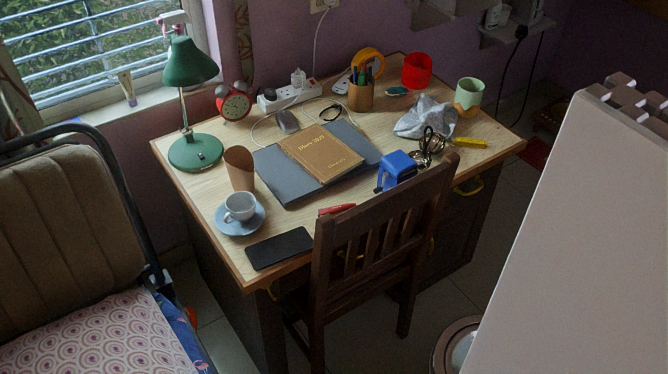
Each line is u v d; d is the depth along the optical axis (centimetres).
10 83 123.8
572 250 27.7
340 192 141.0
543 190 27.7
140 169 169.5
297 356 180.5
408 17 196.9
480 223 184.3
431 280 190.7
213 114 172.9
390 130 159.7
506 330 35.7
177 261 205.1
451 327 136.6
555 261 29.1
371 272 152.2
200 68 116.7
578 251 27.3
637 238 23.9
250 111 165.2
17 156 117.1
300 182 140.4
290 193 137.5
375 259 138.2
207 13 154.8
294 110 165.9
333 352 181.8
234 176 133.3
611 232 25.0
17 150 127.8
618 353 27.7
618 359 27.9
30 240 117.4
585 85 267.8
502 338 36.5
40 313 126.3
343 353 181.6
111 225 126.2
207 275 187.9
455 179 145.7
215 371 137.5
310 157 144.7
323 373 163.6
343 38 184.9
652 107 23.3
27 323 125.7
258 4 157.1
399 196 116.9
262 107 165.8
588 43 256.7
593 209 25.4
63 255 123.1
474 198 168.9
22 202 114.2
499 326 36.3
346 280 133.8
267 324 142.7
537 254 30.1
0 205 112.2
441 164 121.6
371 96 162.7
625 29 237.5
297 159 144.1
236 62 165.5
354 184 143.2
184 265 206.6
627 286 25.5
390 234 130.3
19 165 114.4
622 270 25.3
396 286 187.2
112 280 134.2
